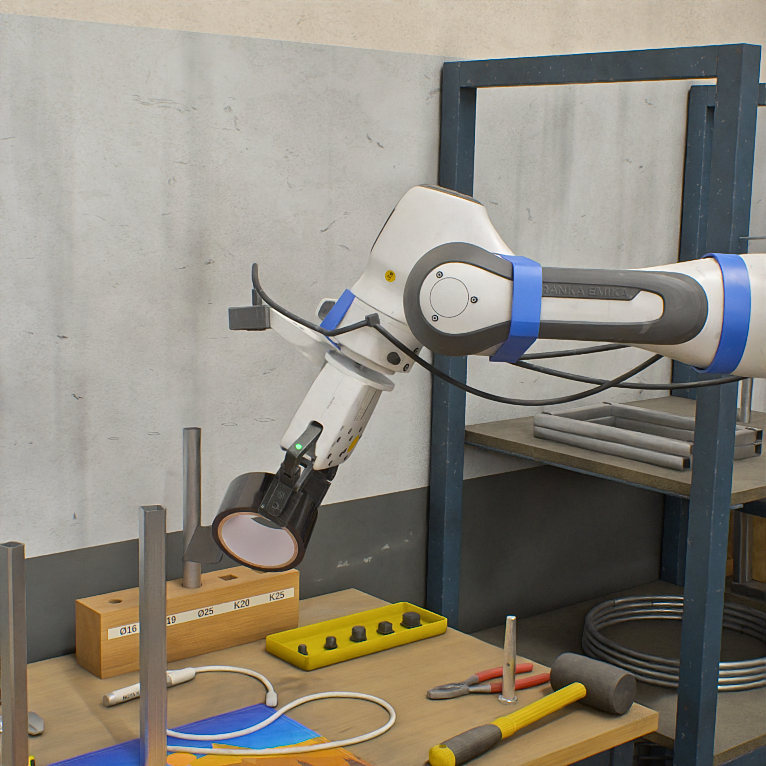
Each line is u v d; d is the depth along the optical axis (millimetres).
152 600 1442
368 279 1273
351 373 1275
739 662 2119
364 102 2053
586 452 2076
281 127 1961
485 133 2227
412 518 2242
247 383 1985
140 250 1838
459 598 2342
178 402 1912
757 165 2731
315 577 2122
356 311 1268
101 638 1733
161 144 1836
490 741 1542
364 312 1263
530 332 1136
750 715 2030
